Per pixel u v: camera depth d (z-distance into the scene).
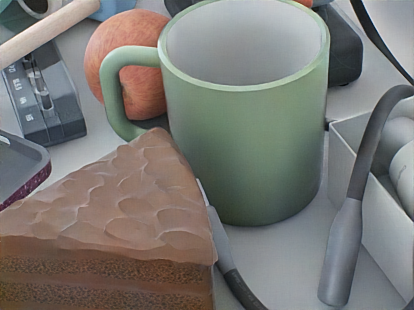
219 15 0.426
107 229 0.333
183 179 0.358
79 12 0.508
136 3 0.602
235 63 0.445
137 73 0.454
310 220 0.421
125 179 0.357
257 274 0.396
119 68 0.414
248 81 0.453
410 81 0.529
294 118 0.378
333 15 0.504
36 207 0.347
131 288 0.346
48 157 0.409
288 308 0.379
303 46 0.419
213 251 0.329
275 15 0.422
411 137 0.398
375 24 0.608
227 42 0.437
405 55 0.574
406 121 0.409
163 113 0.482
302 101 0.375
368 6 0.612
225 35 0.434
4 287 0.358
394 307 0.375
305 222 0.420
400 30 0.572
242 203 0.406
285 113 0.373
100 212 0.344
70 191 0.354
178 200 0.347
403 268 0.368
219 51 0.438
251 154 0.384
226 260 0.387
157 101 0.464
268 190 0.401
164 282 0.340
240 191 0.400
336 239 0.365
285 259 0.402
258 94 0.362
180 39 0.416
